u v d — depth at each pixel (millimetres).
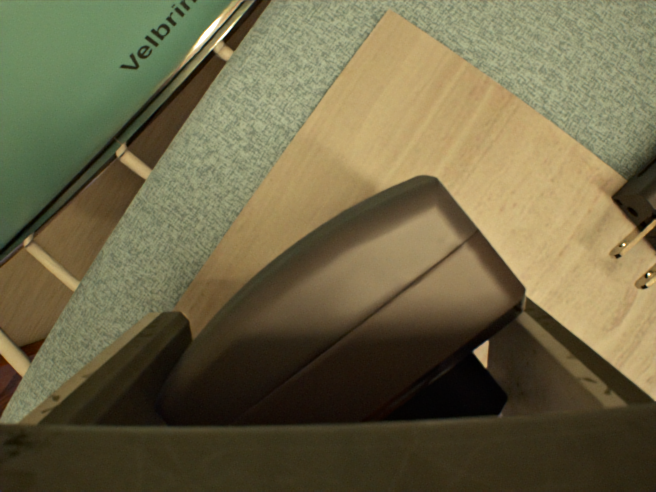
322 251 72
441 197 69
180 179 172
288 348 73
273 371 73
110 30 143
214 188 171
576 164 152
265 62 167
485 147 156
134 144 535
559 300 155
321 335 72
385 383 71
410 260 70
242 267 168
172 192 173
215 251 169
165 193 173
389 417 87
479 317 69
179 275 174
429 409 86
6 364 548
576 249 154
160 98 184
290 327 72
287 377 73
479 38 157
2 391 579
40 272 528
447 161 158
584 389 58
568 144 153
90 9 135
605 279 153
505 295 68
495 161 156
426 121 158
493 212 157
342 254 71
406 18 160
